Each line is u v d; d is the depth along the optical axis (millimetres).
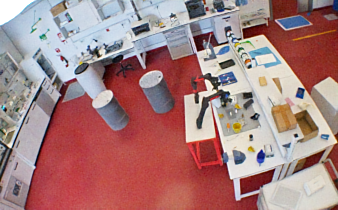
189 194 2896
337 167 2269
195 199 2812
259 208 2258
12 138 3899
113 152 3912
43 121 5029
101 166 3763
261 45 3250
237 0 4901
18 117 4407
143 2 4653
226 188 2773
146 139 3879
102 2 4784
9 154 3571
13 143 3777
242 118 2426
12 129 4171
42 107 5121
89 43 5618
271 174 2661
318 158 2497
